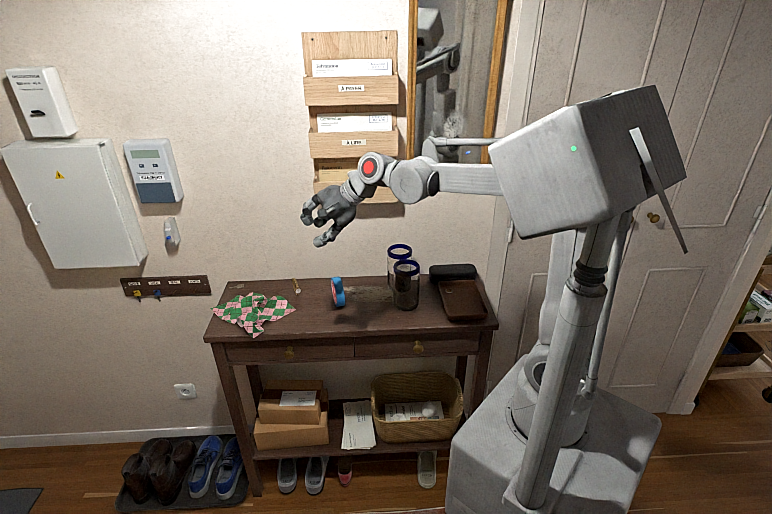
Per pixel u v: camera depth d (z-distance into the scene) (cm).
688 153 142.5
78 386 181.6
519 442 93.1
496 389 106.0
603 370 191.7
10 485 182.3
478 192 85.6
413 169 86.5
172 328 168.7
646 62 127.6
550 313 81.4
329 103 122.6
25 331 166.1
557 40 123.7
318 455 166.3
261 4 115.8
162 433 197.3
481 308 141.2
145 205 142.8
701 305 175.6
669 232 157.6
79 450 195.9
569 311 58.5
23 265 151.8
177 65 122.3
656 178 47.3
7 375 176.8
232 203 143.8
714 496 174.2
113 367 177.3
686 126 138.1
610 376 193.7
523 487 78.8
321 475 182.5
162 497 170.8
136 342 171.3
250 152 135.6
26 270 152.8
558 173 46.0
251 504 174.1
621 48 125.6
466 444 92.9
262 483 181.5
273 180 140.5
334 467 187.2
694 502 172.3
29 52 118.9
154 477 164.6
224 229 148.5
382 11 118.0
